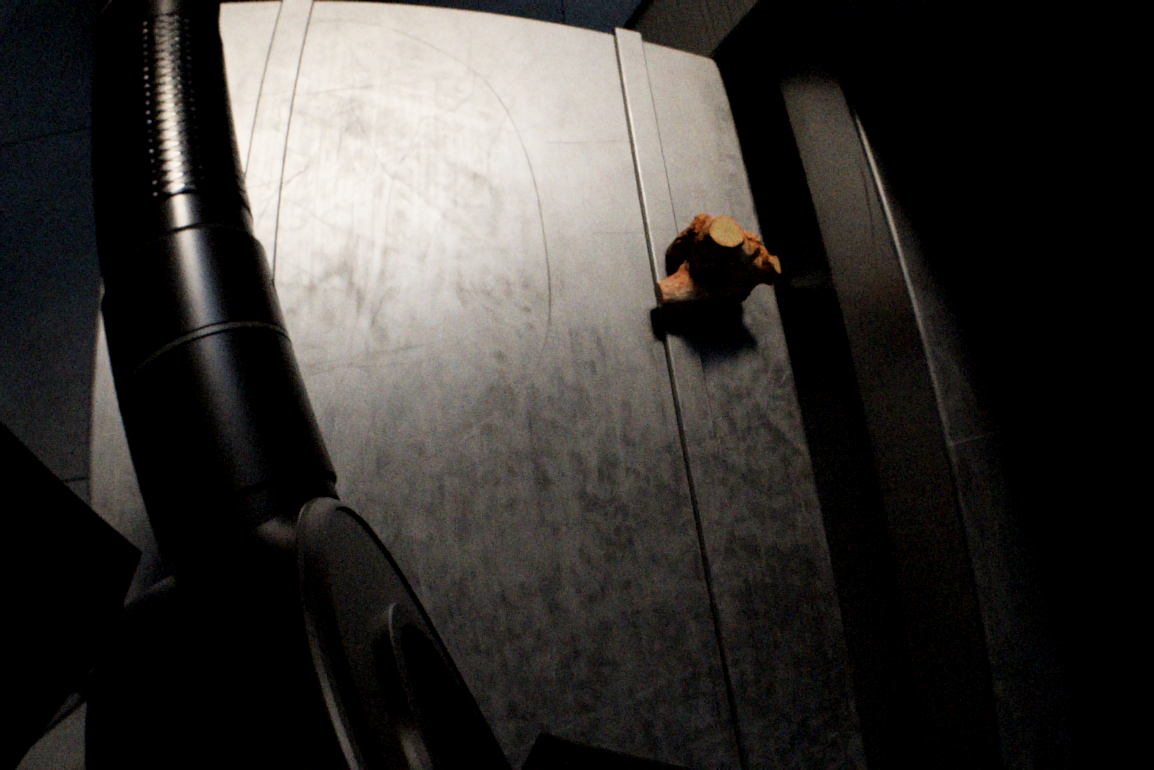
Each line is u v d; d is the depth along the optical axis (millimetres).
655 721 222
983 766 242
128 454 139
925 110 278
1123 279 381
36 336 614
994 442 257
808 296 302
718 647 239
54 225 621
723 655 237
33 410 614
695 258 227
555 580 210
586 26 1242
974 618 240
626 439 230
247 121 161
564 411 219
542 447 213
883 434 265
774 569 257
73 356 657
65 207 631
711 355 255
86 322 669
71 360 654
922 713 266
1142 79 255
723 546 242
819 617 266
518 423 209
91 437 132
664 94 261
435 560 189
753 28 264
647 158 247
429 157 199
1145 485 342
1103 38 263
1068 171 367
